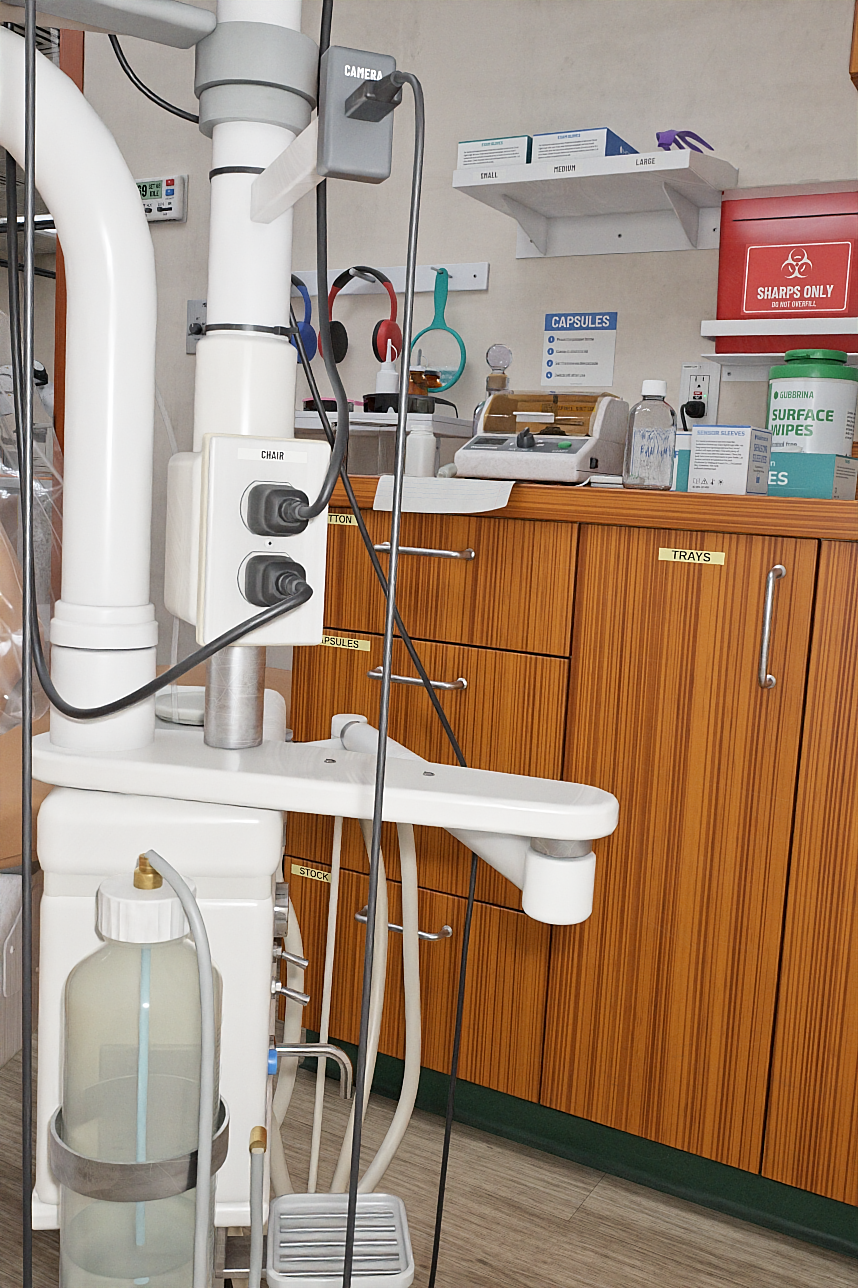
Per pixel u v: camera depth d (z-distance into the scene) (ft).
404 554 5.365
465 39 7.370
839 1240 4.906
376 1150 5.426
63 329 9.176
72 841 2.213
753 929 4.718
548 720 5.082
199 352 2.285
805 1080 4.663
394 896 5.535
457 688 5.224
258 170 2.216
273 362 2.264
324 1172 5.231
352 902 5.654
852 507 4.380
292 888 5.822
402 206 7.675
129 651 2.304
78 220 2.171
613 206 6.788
